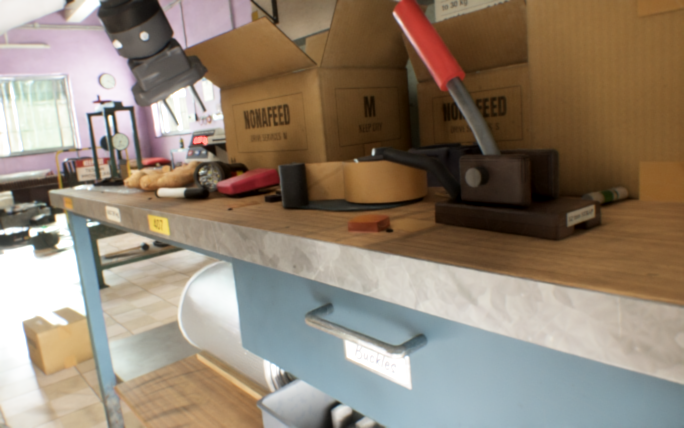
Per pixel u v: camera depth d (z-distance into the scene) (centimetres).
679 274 26.3
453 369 35.8
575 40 48.5
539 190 40.9
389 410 42.0
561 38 49.5
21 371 204.6
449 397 36.5
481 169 39.9
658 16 42.7
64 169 584.4
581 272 28.4
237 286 59.8
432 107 88.6
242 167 99.6
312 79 84.9
